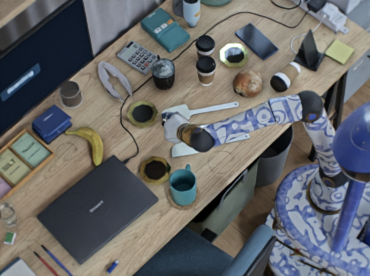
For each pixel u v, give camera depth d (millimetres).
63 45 2489
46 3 2590
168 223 2633
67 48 2515
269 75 2903
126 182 2684
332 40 2973
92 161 2751
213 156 2749
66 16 2408
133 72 2924
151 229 2624
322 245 2812
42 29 2359
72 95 2814
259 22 3020
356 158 2112
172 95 2872
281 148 3538
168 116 2649
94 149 2733
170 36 2962
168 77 2816
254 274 2441
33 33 2340
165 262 2851
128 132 2803
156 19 2993
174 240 2891
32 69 2444
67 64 2570
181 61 2942
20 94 2476
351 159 2121
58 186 2708
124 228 2621
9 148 2769
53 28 2397
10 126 2542
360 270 2767
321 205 2848
